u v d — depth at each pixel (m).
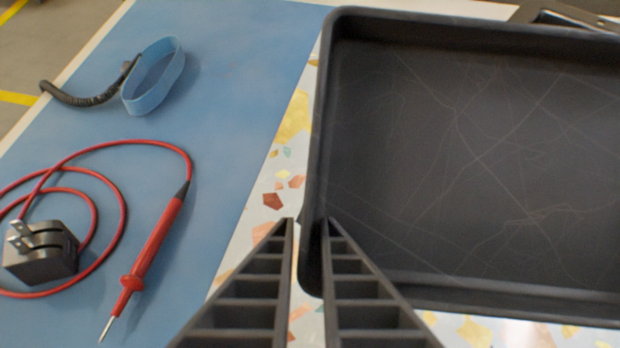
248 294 0.122
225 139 0.390
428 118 0.166
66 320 0.300
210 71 0.444
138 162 0.379
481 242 0.165
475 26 0.140
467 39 0.152
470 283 0.164
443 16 0.140
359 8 0.140
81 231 0.341
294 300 0.300
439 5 0.497
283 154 0.375
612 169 0.164
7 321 0.301
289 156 0.374
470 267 0.165
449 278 0.165
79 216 0.349
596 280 0.164
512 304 0.147
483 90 0.165
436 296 0.148
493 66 0.165
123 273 0.319
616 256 0.164
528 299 0.157
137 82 0.431
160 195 0.358
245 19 0.492
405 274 0.165
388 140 0.166
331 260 0.132
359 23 0.148
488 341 0.280
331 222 0.158
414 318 0.103
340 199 0.166
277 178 0.361
